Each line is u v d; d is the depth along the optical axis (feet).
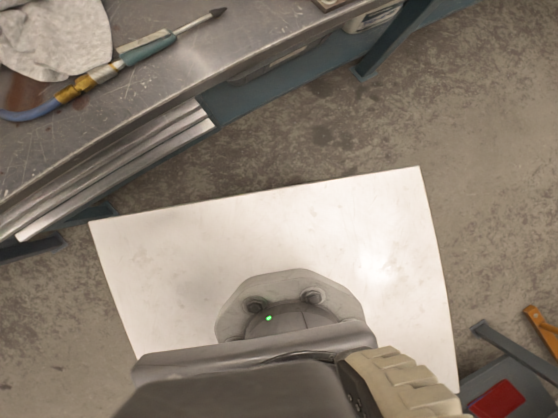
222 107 3.630
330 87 4.317
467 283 4.523
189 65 1.424
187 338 1.409
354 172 4.382
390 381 0.290
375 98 4.347
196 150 4.287
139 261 1.385
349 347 0.815
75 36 1.377
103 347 4.359
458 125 4.410
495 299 4.557
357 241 1.418
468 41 4.361
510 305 4.574
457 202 4.459
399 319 1.443
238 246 1.399
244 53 1.431
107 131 1.423
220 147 4.298
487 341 4.587
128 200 4.281
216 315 1.409
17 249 3.401
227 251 1.398
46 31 1.248
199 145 4.286
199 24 1.415
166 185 4.293
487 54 4.381
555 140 4.484
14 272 4.258
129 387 4.401
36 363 4.330
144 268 1.387
